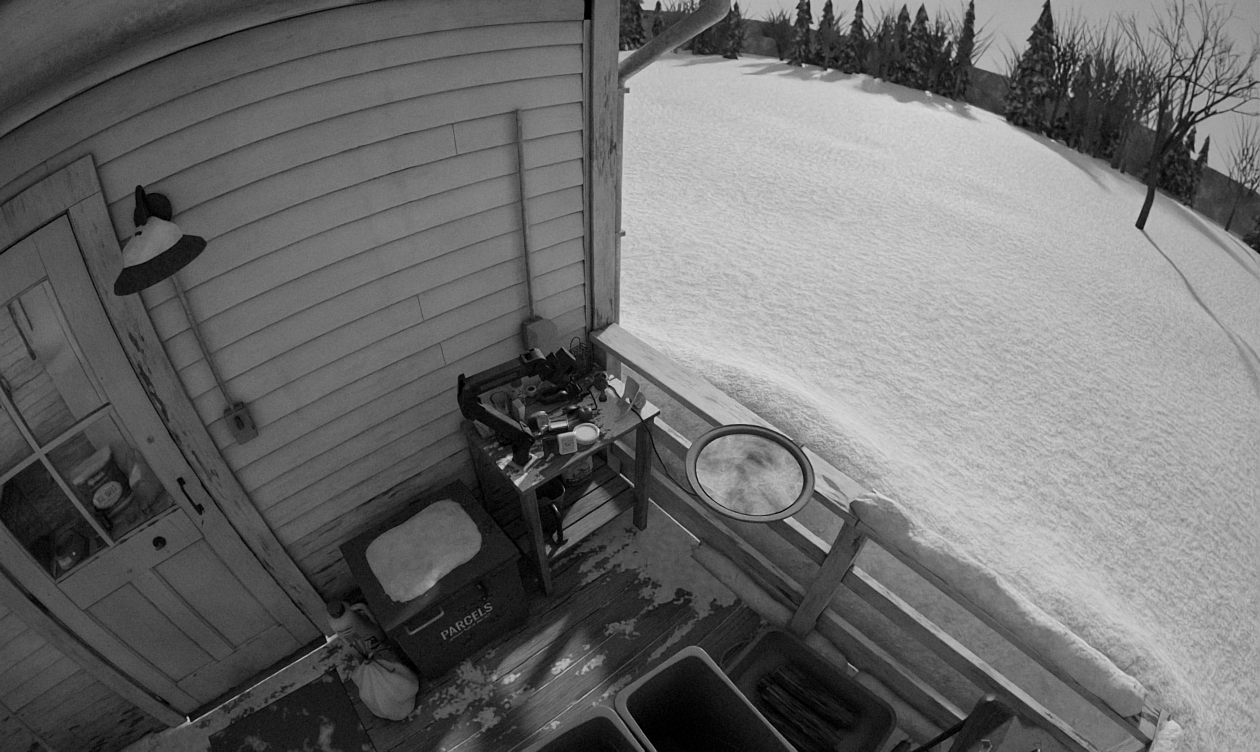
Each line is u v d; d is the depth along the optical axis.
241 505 1.466
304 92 1.039
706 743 1.520
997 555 1.954
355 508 1.886
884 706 1.841
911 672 1.768
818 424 2.329
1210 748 1.130
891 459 2.341
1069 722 1.455
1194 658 1.600
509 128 1.528
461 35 1.235
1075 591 1.749
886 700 1.921
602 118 1.715
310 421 1.565
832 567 1.795
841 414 2.557
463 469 2.213
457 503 1.977
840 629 1.943
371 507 1.937
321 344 1.471
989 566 1.902
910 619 1.627
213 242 1.071
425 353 1.783
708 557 2.482
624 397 2.118
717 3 1.296
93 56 0.418
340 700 1.834
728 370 2.688
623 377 2.856
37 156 0.567
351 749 1.683
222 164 0.981
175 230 0.830
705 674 1.300
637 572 2.455
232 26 0.629
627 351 2.189
